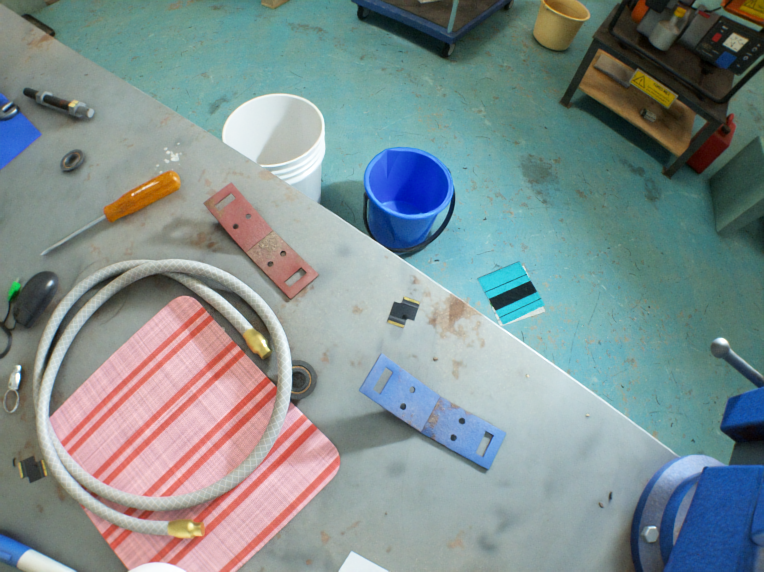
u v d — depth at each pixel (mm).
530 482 376
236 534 338
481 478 376
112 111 527
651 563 328
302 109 1274
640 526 346
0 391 363
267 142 1410
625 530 358
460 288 1429
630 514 364
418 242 1419
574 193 1639
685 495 336
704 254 1589
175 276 420
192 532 322
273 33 1928
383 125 1698
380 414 394
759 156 1432
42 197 463
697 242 1611
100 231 448
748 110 2118
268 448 361
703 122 1986
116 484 343
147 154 497
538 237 1536
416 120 1723
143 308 417
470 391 409
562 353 1362
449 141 1689
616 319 1427
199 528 324
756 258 1619
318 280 443
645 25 1424
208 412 380
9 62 573
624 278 1498
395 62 1876
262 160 1469
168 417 374
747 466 296
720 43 1220
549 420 401
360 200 1539
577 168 1698
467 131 1722
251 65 1813
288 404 377
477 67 1913
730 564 257
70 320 403
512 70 1932
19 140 497
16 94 541
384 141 1662
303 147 1434
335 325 426
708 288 1520
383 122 1705
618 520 362
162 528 319
